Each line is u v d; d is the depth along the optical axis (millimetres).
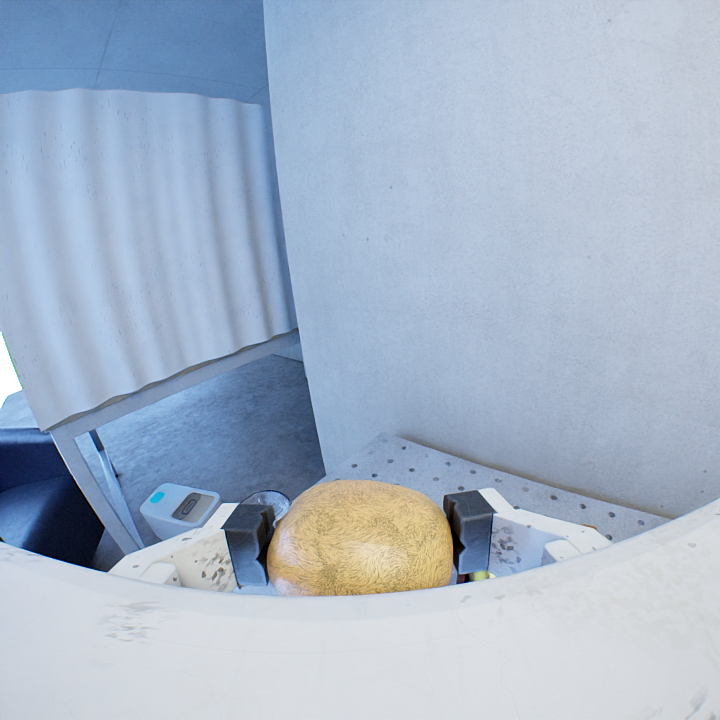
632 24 204
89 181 547
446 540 68
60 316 565
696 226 262
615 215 327
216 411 2499
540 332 454
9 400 3156
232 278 935
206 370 944
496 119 375
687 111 215
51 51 640
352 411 818
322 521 67
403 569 59
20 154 408
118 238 648
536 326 455
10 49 514
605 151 303
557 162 349
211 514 1191
